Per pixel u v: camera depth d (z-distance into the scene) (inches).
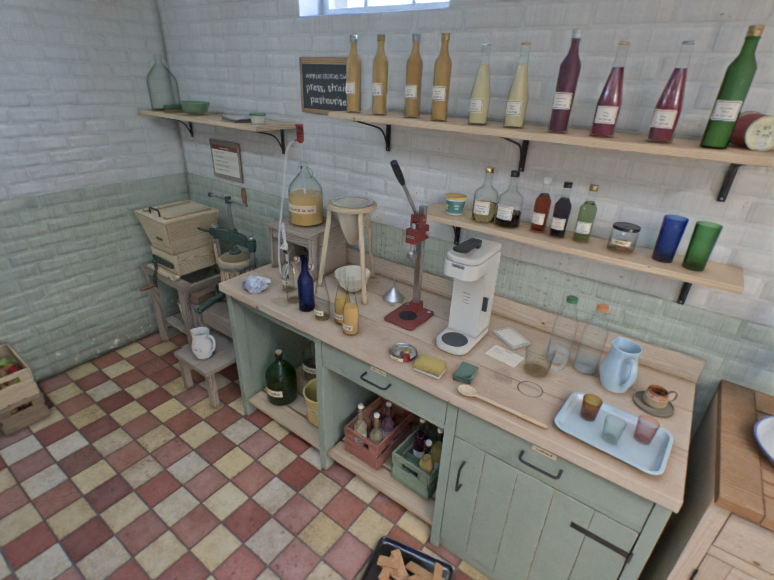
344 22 73.49
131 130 105.30
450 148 70.01
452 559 69.70
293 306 74.75
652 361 61.65
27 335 99.99
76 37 91.30
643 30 50.22
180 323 119.25
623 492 46.99
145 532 71.95
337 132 82.72
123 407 98.08
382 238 85.39
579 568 54.51
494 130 54.05
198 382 106.82
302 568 67.61
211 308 101.12
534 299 70.41
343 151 83.49
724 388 55.98
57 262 100.62
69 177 97.72
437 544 70.84
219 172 109.49
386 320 71.10
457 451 60.39
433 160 72.50
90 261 106.40
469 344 63.87
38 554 68.23
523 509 56.73
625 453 47.38
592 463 46.61
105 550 69.06
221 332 100.47
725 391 55.43
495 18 59.20
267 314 77.75
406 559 69.27
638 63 51.57
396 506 77.94
